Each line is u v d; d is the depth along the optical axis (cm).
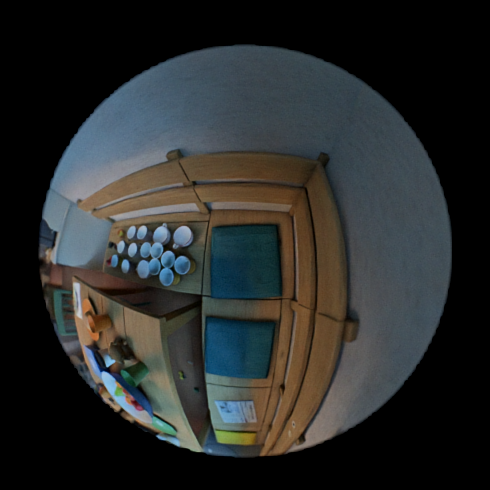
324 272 27.1
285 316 53.8
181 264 56.2
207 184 42.1
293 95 12.4
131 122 13.1
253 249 57.1
